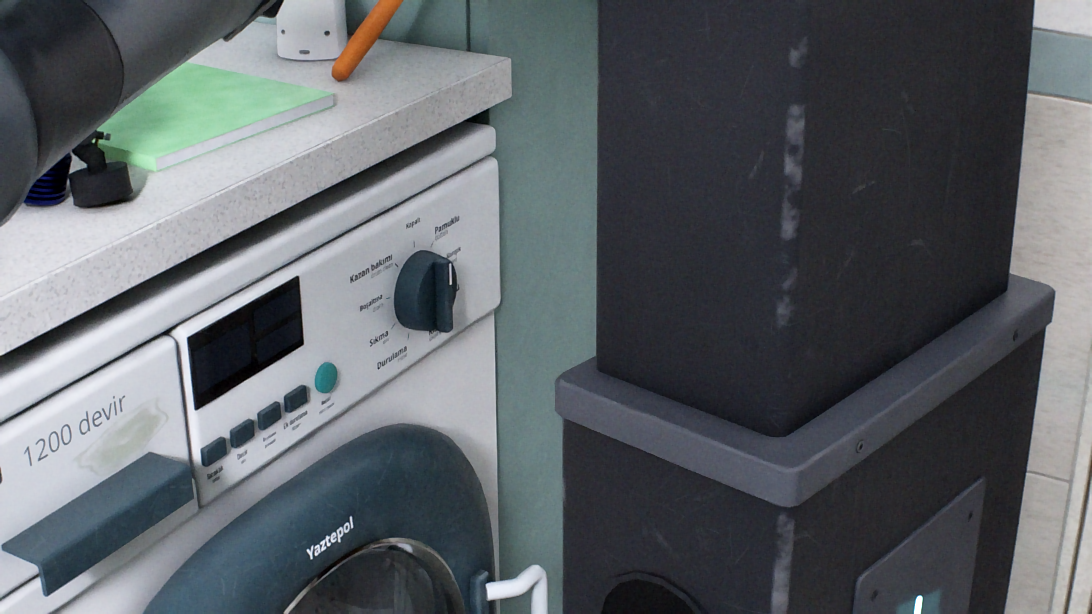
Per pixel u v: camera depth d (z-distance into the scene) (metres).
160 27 0.579
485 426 1.393
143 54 0.567
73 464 0.945
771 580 0.584
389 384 1.248
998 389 0.683
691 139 0.565
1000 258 0.684
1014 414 0.705
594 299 1.541
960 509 0.682
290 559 1.093
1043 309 0.693
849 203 0.571
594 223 1.509
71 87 0.513
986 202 0.658
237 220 1.023
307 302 1.120
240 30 0.700
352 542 1.156
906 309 0.628
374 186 1.173
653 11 0.558
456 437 1.354
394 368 1.233
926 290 0.637
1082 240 1.544
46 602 0.946
